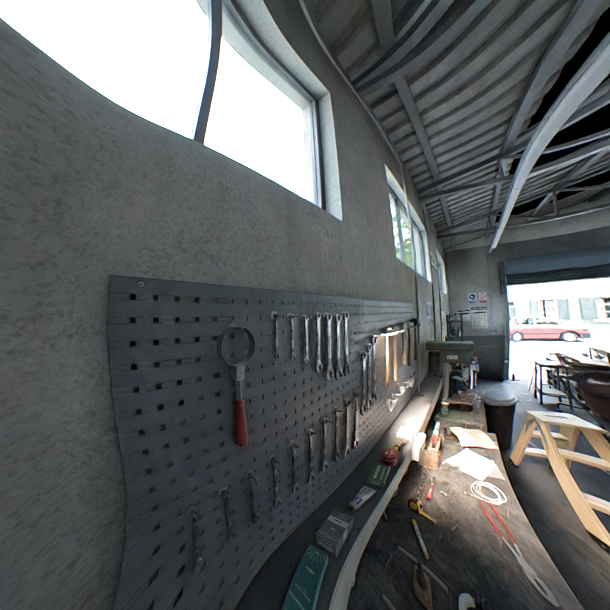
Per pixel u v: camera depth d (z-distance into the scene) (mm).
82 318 261
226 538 361
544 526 1405
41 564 219
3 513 202
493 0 1077
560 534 1380
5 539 205
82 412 246
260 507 450
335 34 1042
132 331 304
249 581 418
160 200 362
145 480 280
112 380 272
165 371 339
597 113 1887
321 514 620
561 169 2624
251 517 425
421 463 1212
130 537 256
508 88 1489
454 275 5664
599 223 3624
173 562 293
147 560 269
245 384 464
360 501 644
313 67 855
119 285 293
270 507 474
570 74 1497
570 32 1226
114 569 257
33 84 233
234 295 460
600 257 3425
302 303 632
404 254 2034
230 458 412
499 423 2175
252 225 533
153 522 277
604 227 3591
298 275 658
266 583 416
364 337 945
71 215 250
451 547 678
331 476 731
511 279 4591
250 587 411
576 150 2296
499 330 4818
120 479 267
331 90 979
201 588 339
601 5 1242
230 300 474
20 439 205
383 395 1107
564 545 1333
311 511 627
